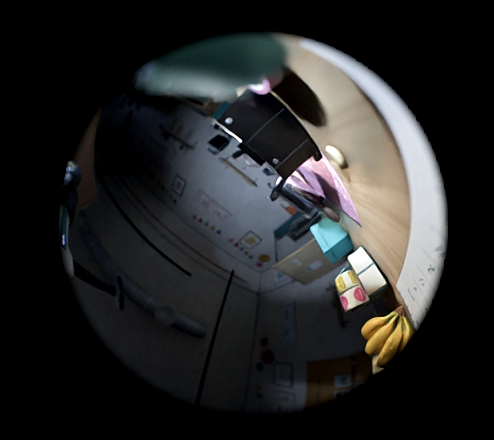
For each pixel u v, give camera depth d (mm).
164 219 2455
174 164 2046
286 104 56
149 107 959
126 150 1618
